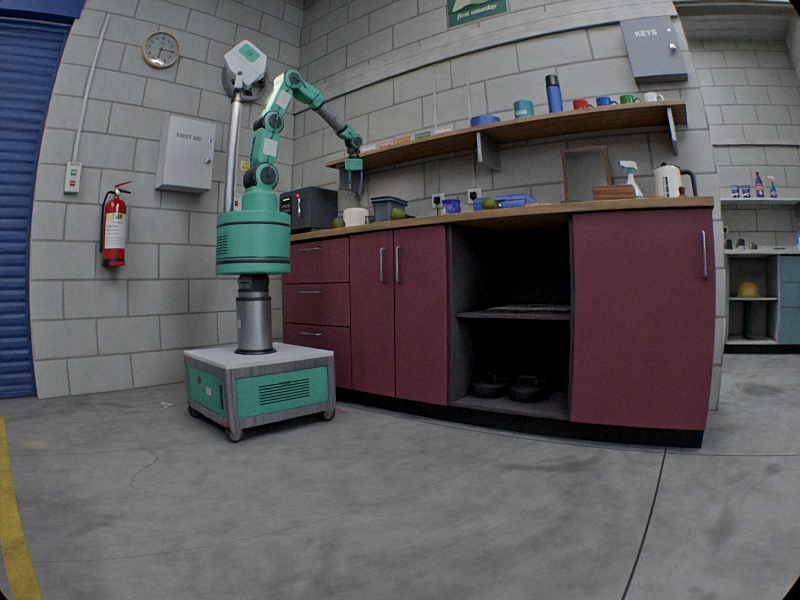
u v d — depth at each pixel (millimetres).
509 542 901
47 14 1588
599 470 1250
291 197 2981
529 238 2221
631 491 1060
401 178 2734
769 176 2875
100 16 1918
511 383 2058
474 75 2382
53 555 619
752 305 3212
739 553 600
